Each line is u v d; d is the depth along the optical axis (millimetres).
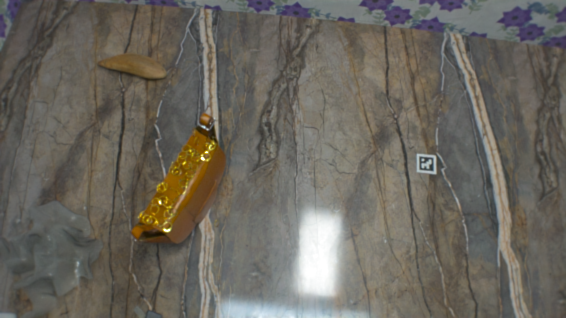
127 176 1081
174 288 987
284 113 1148
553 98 1176
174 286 988
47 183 1072
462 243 1030
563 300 982
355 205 1061
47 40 1226
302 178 1084
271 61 1204
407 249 1024
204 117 878
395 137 1127
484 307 977
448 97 1171
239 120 1139
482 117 1151
